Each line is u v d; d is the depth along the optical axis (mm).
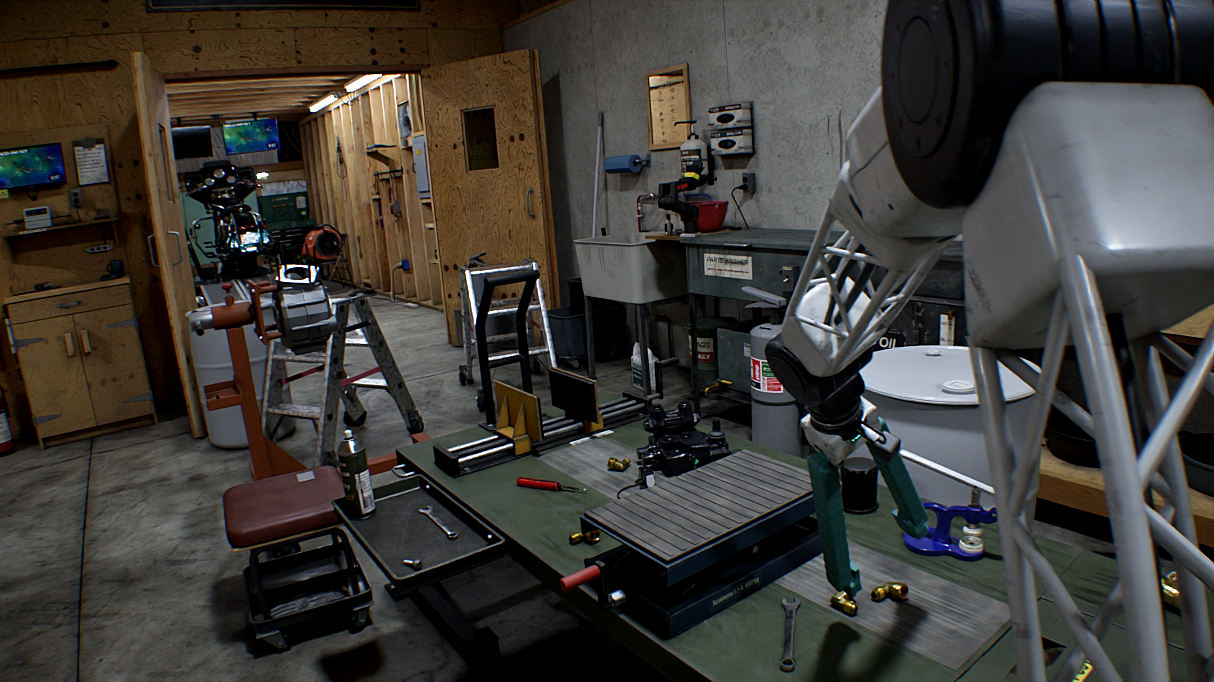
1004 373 1614
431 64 5261
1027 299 251
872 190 435
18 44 3661
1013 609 271
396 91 7269
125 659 1878
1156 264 221
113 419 3973
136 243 4268
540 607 2113
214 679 1803
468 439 1996
